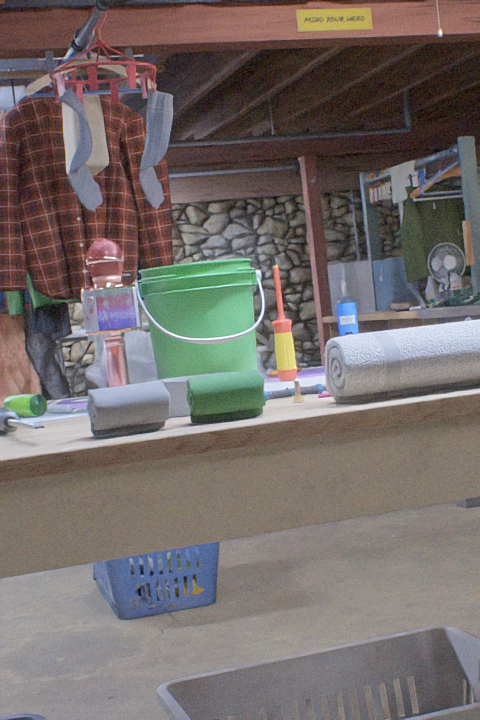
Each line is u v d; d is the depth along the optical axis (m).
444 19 4.414
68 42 3.981
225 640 3.249
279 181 9.413
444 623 3.184
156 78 6.229
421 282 9.845
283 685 2.118
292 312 9.472
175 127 7.925
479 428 1.400
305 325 9.507
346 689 2.151
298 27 4.233
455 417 1.390
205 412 1.307
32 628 3.607
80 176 3.460
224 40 4.150
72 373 8.888
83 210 4.188
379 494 1.361
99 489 1.260
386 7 4.340
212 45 4.182
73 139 3.823
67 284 4.222
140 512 1.274
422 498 1.378
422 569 3.821
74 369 8.900
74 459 1.205
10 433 1.463
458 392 1.361
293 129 8.017
